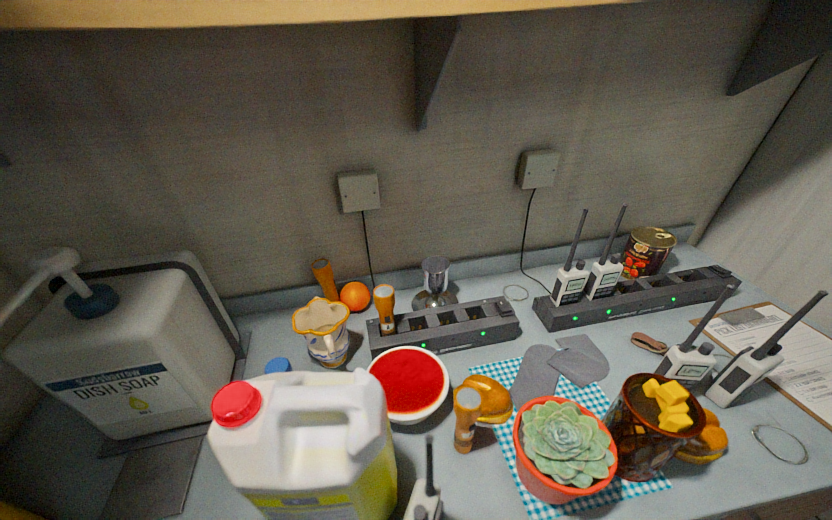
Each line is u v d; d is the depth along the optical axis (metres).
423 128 0.689
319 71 0.596
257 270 0.819
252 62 0.570
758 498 0.534
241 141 0.639
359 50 0.589
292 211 0.746
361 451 0.350
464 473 0.570
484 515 0.523
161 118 0.592
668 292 0.807
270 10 0.328
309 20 0.338
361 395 0.369
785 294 0.894
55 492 0.577
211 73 0.568
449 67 0.634
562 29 0.635
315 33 0.563
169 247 0.738
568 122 0.750
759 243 0.930
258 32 0.548
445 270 0.766
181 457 0.602
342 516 0.413
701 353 0.583
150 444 0.623
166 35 0.529
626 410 0.492
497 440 0.610
